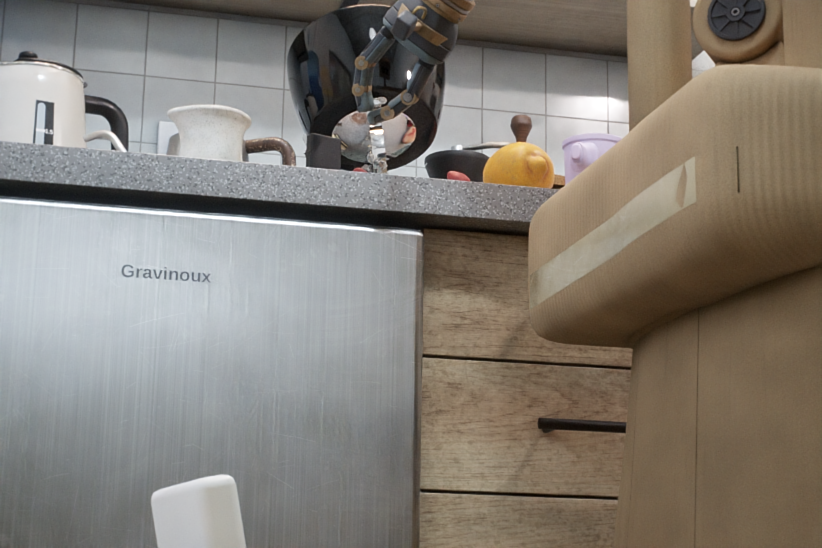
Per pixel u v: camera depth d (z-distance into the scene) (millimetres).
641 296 1209
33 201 1516
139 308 1516
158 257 1532
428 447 1595
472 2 1595
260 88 2223
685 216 1080
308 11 2233
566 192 1348
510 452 1615
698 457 1172
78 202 1530
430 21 1579
